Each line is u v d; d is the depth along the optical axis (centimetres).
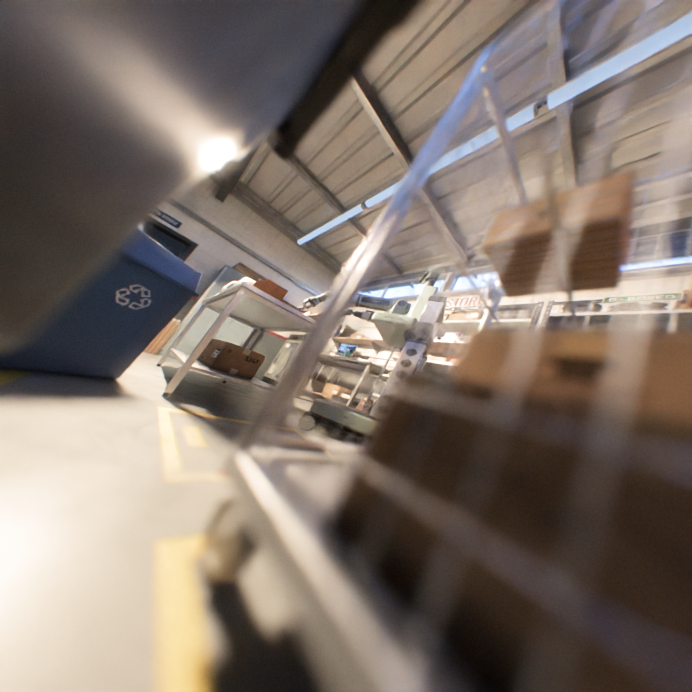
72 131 9.9
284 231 427.2
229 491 54.9
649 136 171.1
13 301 15.8
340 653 15.0
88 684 20.0
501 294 89.8
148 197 21.0
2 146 8.1
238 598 31.3
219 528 34.9
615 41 139.4
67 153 10.5
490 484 17.9
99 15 7.5
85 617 24.2
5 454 42.9
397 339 177.9
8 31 6.1
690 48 133.2
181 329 313.0
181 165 21.7
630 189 41.9
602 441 13.3
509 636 13.7
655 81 146.6
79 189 12.9
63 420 61.5
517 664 13.1
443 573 14.6
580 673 11.8
